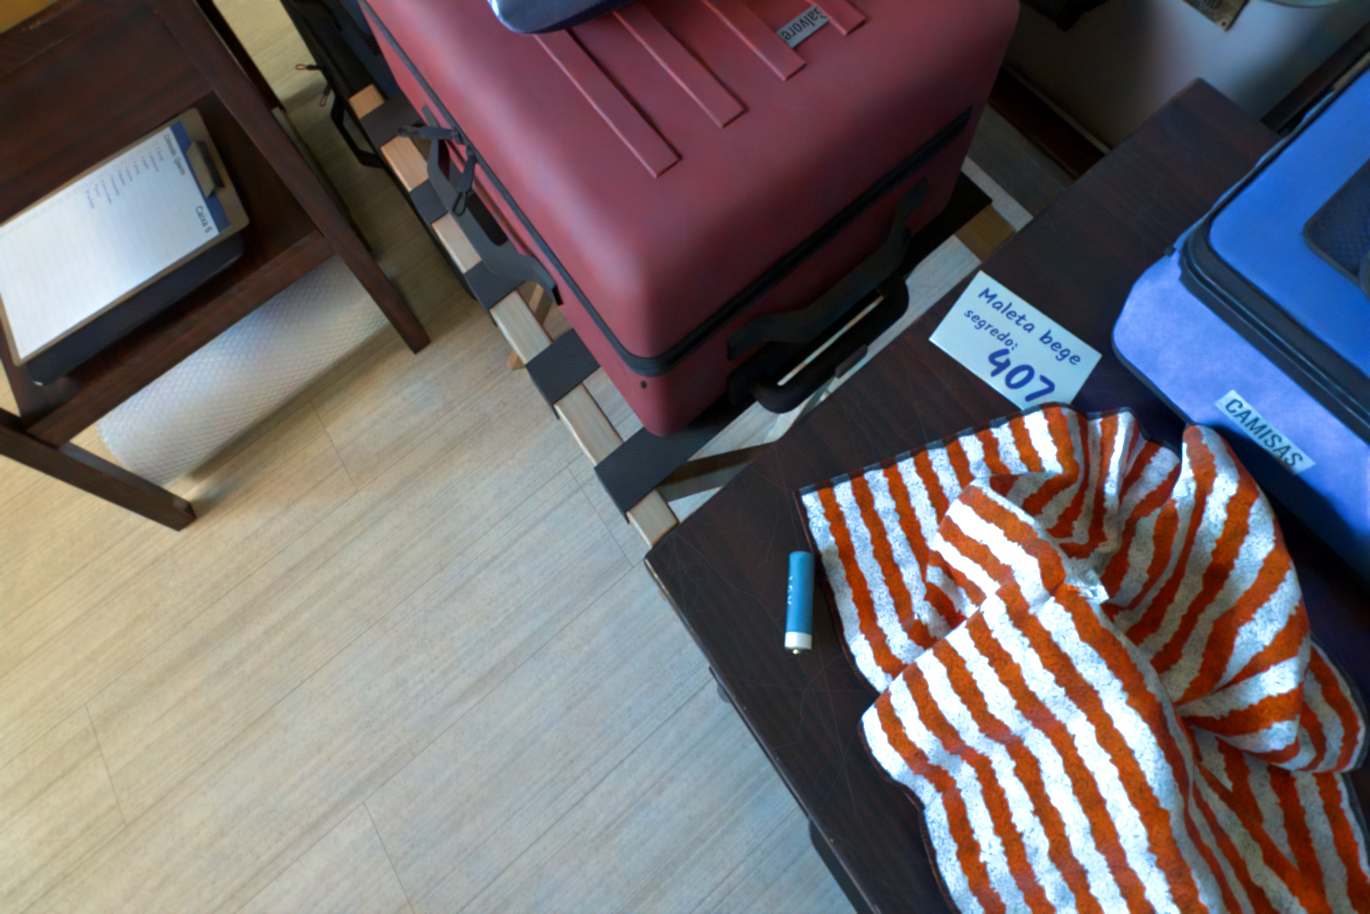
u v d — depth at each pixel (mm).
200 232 945
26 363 899
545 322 1261
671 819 978
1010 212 1268
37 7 629
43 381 888
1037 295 466
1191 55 550
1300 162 366
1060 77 653
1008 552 357
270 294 992
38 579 1166
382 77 960
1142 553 368
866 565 410
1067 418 421
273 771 1038
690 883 951
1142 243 473
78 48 676
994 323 460
